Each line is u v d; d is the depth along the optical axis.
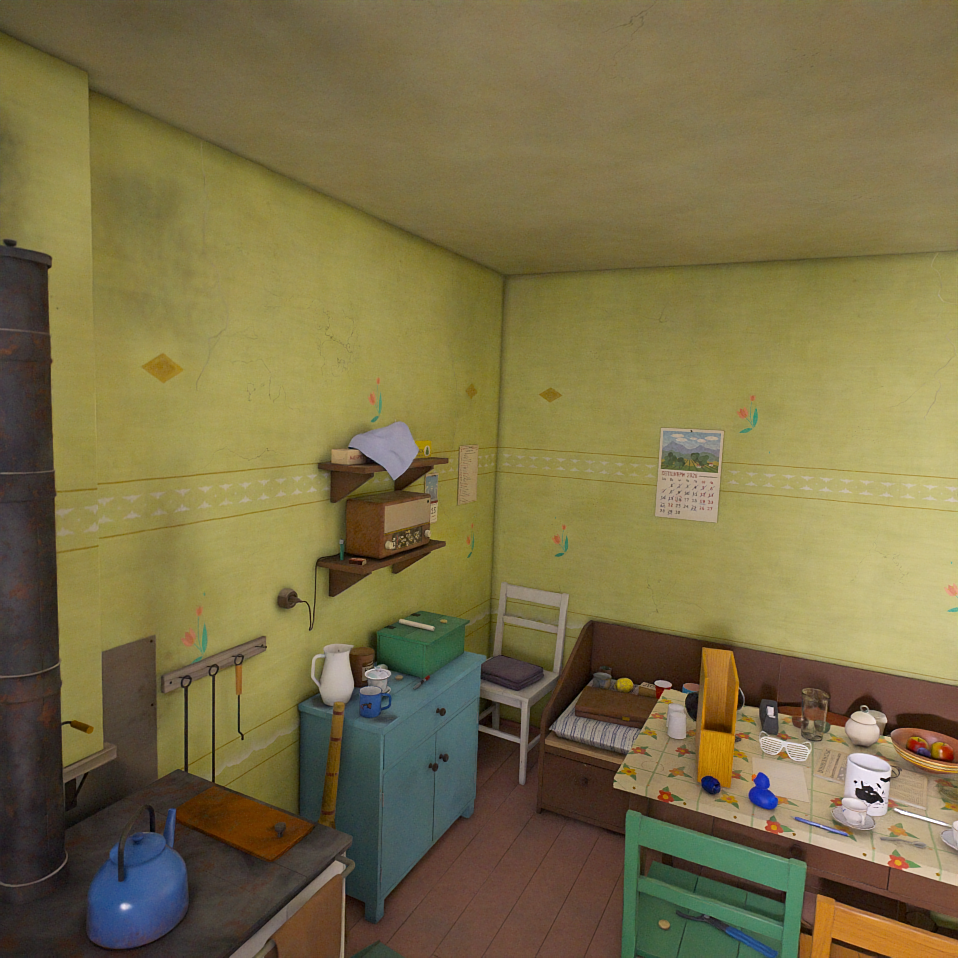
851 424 3.063
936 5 1.169
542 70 1.447
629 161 1.957
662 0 1.184
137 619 1.856
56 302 1.513
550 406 3.693
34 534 1.335
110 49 1.428
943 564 2.950
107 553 1.761
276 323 2.231
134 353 1.782
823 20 1.226
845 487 3.094
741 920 1.602
